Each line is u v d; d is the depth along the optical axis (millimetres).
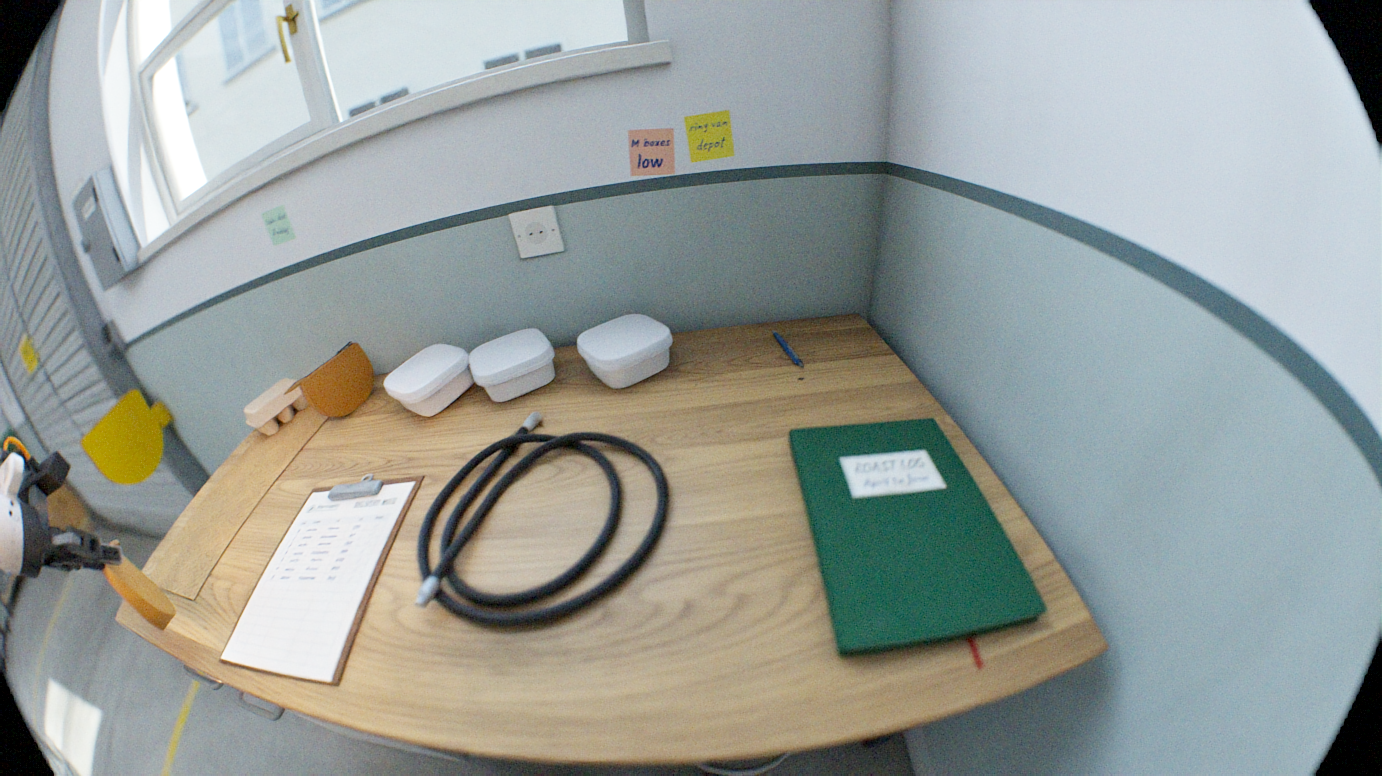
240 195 544
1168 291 211
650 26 503
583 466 528
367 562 414
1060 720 307
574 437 542
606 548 421
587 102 566
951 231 500
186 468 955
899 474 430
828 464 457
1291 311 103
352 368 711
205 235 588
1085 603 307
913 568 338
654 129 598
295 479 557
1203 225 165
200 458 1003
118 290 595
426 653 330
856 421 541
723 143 616
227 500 517
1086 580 310
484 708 289
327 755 695
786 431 541
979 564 327
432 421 653
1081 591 315
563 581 380
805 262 748
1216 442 176
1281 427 118
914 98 505
